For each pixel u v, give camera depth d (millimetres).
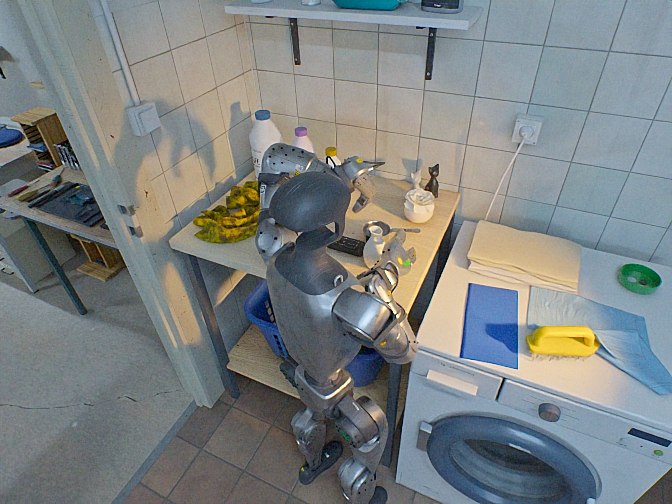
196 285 1432
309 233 820
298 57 1404
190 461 1669
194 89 1297
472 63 1199
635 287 1121
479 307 1108
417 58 1256
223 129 1466
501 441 1045
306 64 1420
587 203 1293
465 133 1328
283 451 1689
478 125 1296
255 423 1784
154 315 1560
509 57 1150
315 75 1430
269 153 925
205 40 1287
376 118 1430
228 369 1745
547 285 1141
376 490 1545
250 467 1645
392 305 911
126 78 1064
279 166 920
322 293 784
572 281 1108
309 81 1453
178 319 1496
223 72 1394
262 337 1827
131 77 1068
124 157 1126
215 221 1279
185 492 1580
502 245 1218
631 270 1192
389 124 1421
